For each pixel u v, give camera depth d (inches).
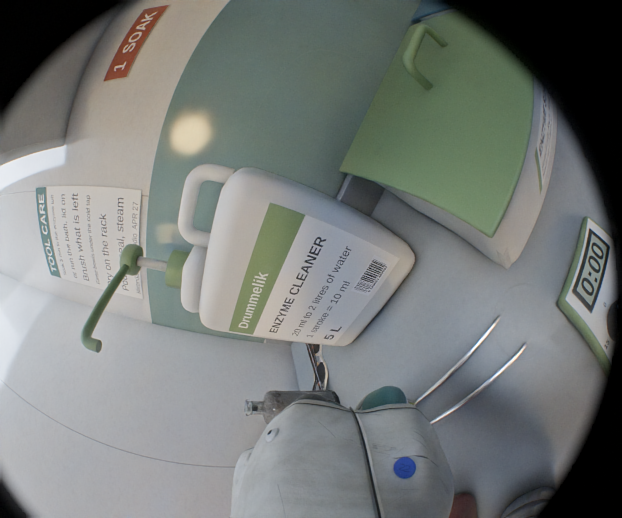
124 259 7.25
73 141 4.50
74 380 8.34
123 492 4.89
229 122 7.43
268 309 8.09
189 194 6.49
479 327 4.58
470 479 2.36
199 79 5.16
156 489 6.37
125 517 3.41
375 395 3.21
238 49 4.13
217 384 14.73
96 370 10.18
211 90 5.85
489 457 2.23
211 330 17.74
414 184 3.66
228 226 5.66
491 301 4.23
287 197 5.38
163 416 10.74
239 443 11.56
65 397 6.90
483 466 2.23
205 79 5.25
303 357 17.10
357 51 4.21
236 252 6.21
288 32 3.41
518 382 2.48
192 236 7.71
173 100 5.68
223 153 8.61
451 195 2.67
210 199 10.29
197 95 5.87
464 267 5.51
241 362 17.36
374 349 9.73
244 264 6.56
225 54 4.25
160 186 9.01
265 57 4.77
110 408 8.90
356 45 3.84
